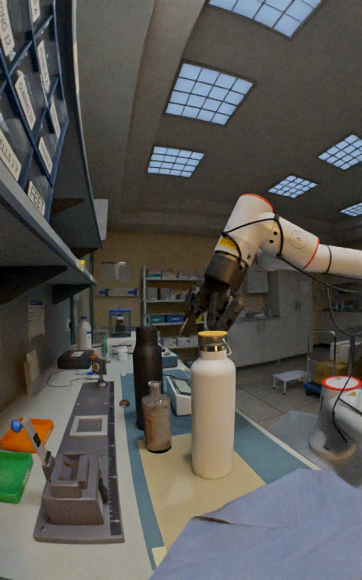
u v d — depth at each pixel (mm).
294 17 668
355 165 2165
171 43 855
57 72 235
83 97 1039
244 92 1408
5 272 543
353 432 366
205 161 2481
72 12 156
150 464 354
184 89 1402
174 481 307
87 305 2936
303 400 2300
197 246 4264
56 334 1188
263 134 1936
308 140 1930
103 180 2113
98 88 991
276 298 4163
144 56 938
